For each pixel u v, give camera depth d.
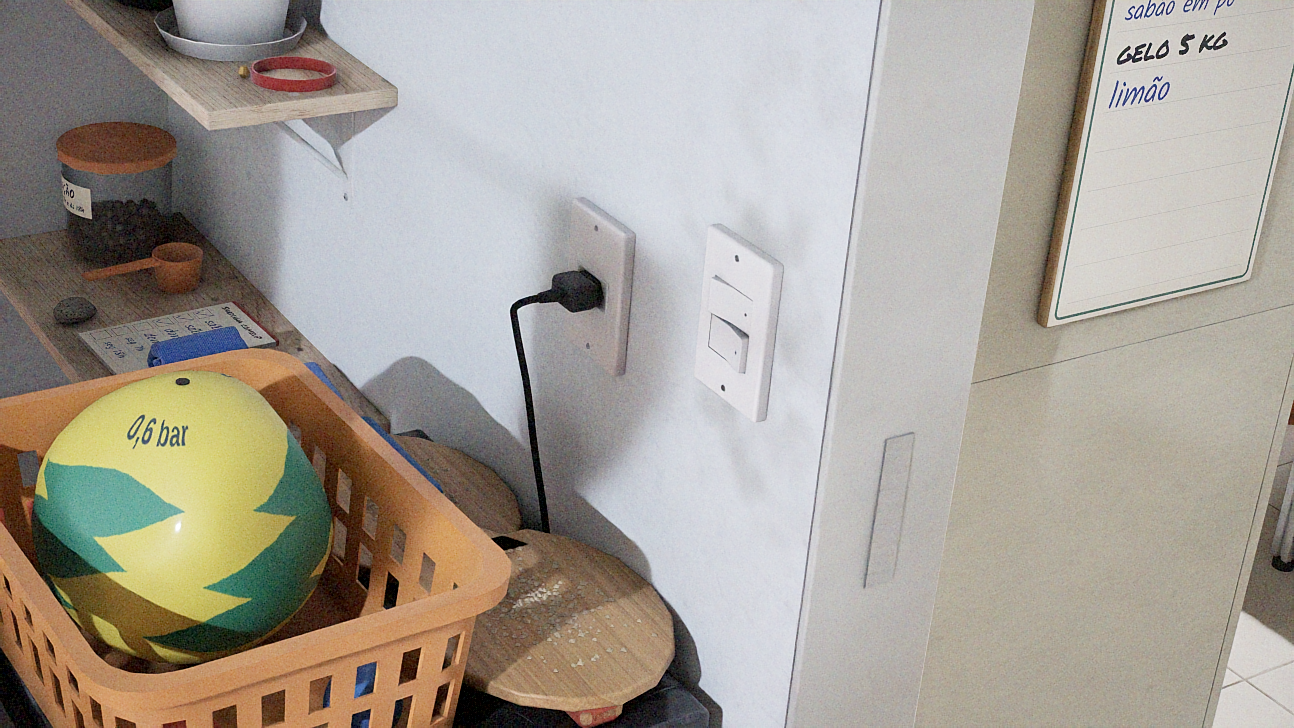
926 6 1.239
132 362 2.028
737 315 1.402
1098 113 1.446
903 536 1.439
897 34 1.236
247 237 2.213
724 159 1.401
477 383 1.795
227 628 1.427
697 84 1.412
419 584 1.488
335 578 1.597
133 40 1.880
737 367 1.406
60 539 1.418
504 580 1.376
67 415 1.567
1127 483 1.673
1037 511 1.623
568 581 1.588
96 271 2.139
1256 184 1.577
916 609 1.482
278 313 2.165
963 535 1.586
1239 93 1.520
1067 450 1.611
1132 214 1.513
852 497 1.393
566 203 1.600
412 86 1.797
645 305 1.527
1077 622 1.717
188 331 2.098
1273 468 1.781
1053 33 1.406
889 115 1.261
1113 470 1.655
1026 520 1.621
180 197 2.376
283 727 1.333
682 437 1.516
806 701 1.459
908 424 1.392
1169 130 1.495
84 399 1.571
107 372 2.018
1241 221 1.587
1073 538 1.664
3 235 2.312
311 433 1.605
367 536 1.545
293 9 1.991
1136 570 1.732
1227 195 1.564
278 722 1.457
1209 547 1.777
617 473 1.610
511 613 1.540
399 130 1.836
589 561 1.617
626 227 1.526
